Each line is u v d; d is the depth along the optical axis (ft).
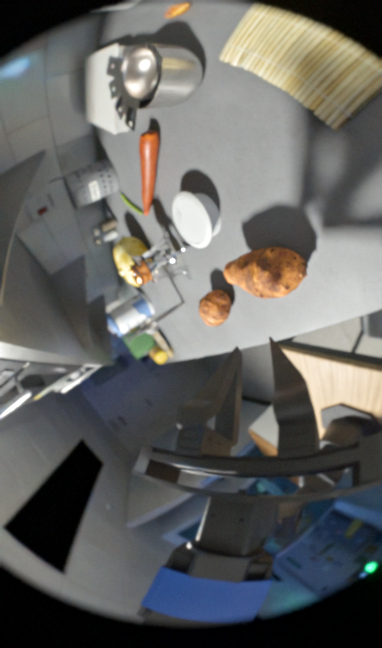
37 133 0.672
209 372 14.557
